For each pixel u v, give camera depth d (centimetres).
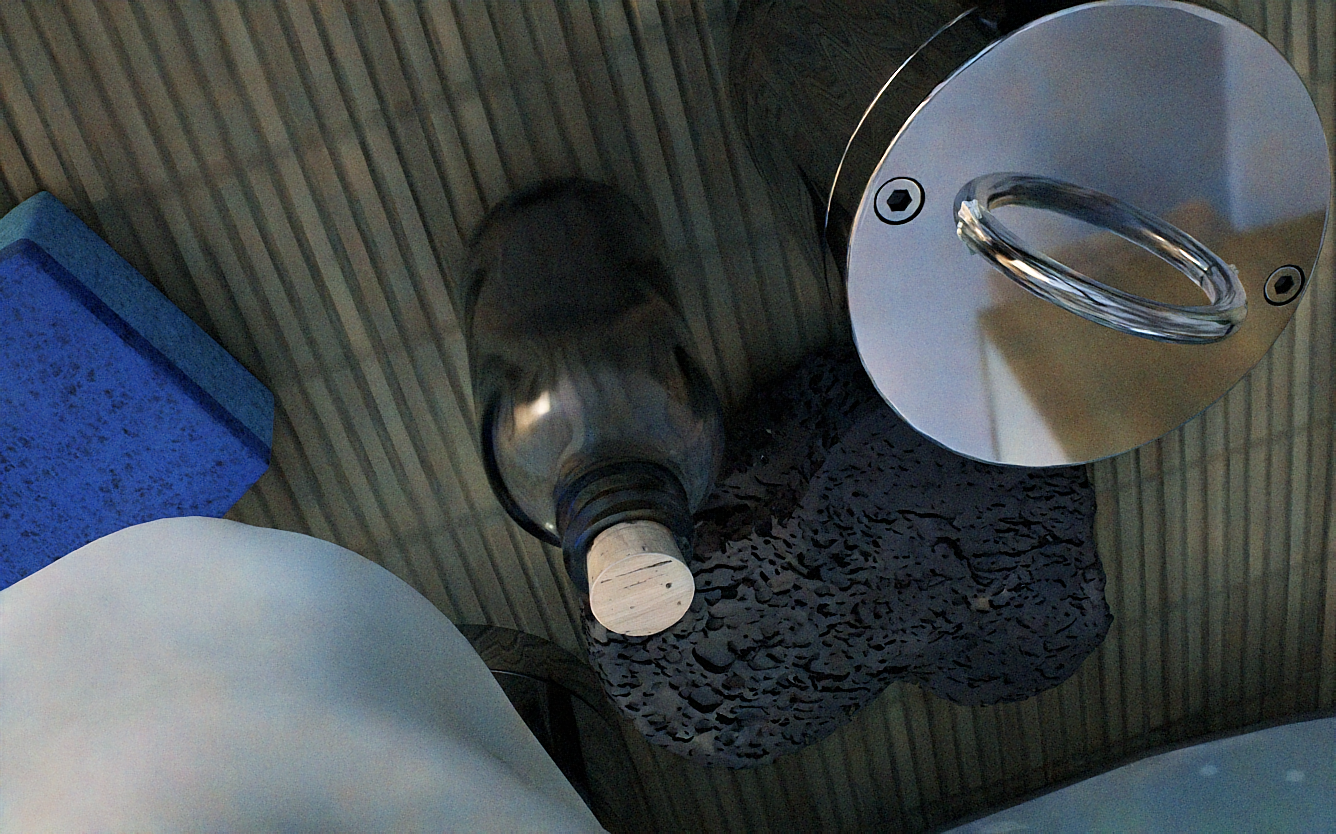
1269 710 42.0
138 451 27.4
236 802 5.9
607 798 32.3
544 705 33.3
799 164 23.8
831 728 34.0
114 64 26.1
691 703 33.0
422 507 32.7
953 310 22.4
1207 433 35.6
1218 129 21.5
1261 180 22.1
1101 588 33.5
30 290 25.3
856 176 21.4
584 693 34.8
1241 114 21.4
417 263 29.4
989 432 23.8
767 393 31.6
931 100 20.4
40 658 7.5
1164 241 22.4
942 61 20.6
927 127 20.7
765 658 32.1
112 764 6.4
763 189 29.9
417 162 28.3
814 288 31.4
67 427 26.9
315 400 30.7
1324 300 34.0
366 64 27.0
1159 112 21.1
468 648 9.1
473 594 34.3
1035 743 40.7
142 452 27.5
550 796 6.6
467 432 31.8
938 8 21.6
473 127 28.1
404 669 8.1
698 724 32.9
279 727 6.8
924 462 30.6
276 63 26.7
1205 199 22.1
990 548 32.0
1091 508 32.4
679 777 38.8
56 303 25.5
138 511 28.2
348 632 8.0
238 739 6.6
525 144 28.5
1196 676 40.5
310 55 26.7
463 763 6.6
